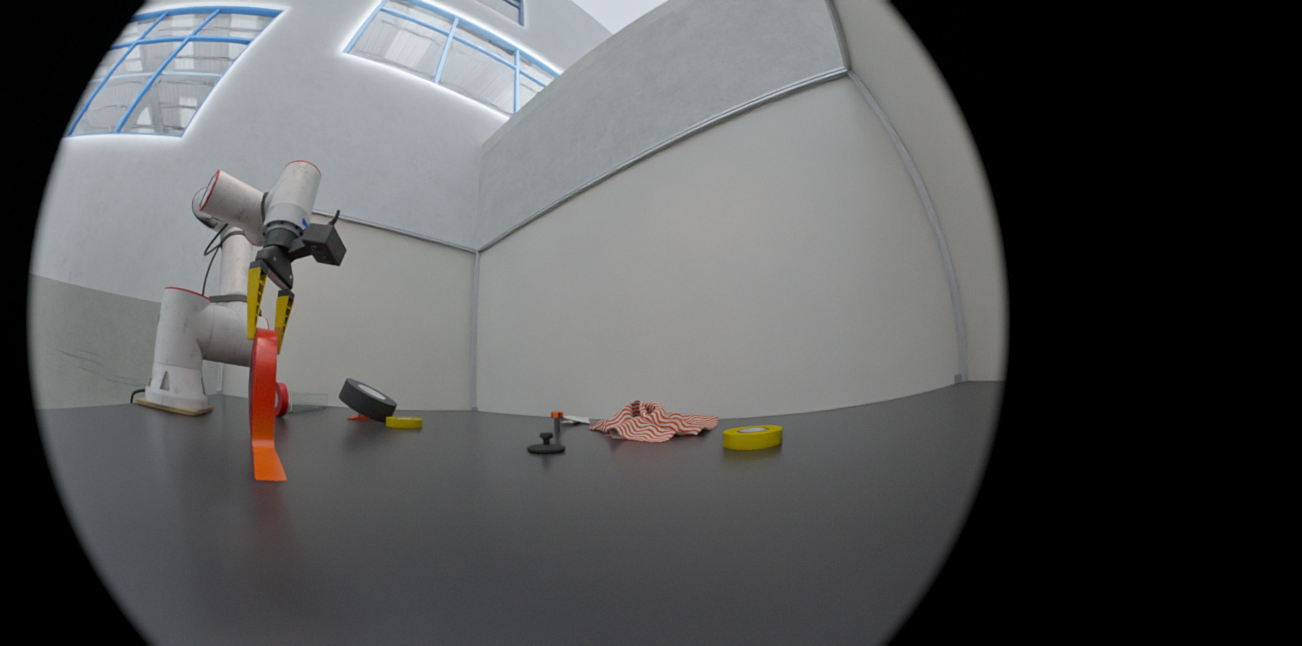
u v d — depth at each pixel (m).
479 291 1.680
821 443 0.241
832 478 0.141
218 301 0.473
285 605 0.060
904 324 0.317
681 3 0.930
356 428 0.589
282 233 0.389
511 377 1.366
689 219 0.809
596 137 1.378
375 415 0.708
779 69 0.632
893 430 0.169
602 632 0.069
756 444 0.302
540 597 0.095
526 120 1.907
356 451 0.366
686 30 0.938
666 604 0.079
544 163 1.682
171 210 0.946
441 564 0.120
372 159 1.789
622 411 0.621
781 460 0.230
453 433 0.636
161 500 0.080
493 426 0.806
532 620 0.080
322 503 0.172
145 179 0.789
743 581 0.077
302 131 1.491
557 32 3.878
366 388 0.796
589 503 0.212
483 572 0.116
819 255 0.508
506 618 0.081
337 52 1.644
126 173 0.668
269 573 0.075
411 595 0.091
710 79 0.881
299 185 0.417
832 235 0.478
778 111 0.559
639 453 0.388
